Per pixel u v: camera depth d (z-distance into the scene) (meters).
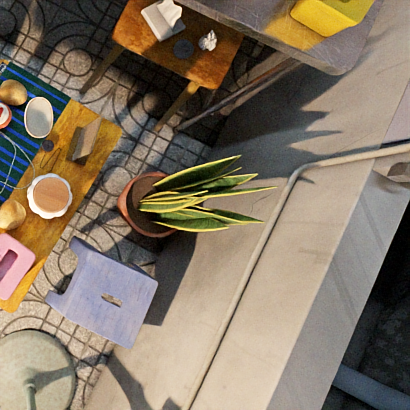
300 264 0.769
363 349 1.389
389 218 0.717
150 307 1.283
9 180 0.972
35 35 1.553
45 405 1.334
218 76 1.077
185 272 1.184
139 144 1.491
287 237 0.843
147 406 1.008
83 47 1.544
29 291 1.422
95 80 1.383
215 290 0.991
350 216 0.718
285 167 0.981
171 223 1.139
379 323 1.387
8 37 1.552
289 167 0.966
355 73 0.914
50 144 0.974
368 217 0.717
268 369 0.711
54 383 1.342
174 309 1.132
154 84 1.522
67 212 0.962
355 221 0.717
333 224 0.743
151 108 1.509
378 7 0.771
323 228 0.761
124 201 1.263
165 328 1.125
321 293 0.700
